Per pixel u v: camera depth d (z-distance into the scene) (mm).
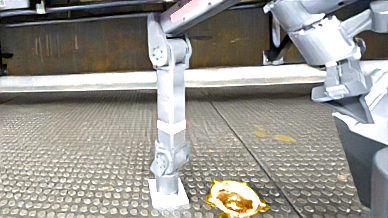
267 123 898
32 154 781
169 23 457
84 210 508
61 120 1099
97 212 500
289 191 516
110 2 1231
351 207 449
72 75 1787
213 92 1405
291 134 790
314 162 616
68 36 1793
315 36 274
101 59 1768
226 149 729
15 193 579
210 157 690
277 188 540
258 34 1577
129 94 1500
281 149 700
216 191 460
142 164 680
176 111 486
